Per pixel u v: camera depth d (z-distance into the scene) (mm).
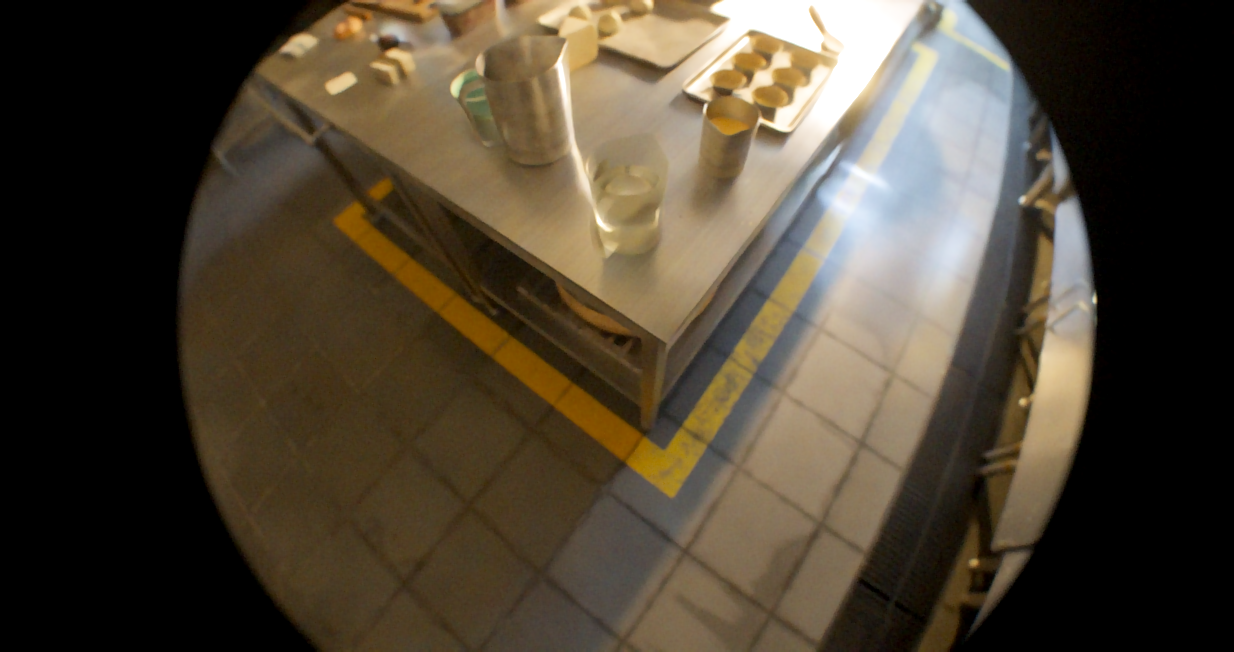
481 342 1436
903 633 1077
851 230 1654
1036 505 733
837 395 1333
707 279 604
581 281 605
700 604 1063
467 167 721
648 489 1208
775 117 772
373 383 1366
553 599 1072
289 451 1251
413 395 1347
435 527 1156
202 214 1803
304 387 1358
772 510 1174
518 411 1321
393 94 843
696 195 681
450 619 1041
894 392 1333
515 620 1045
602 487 1212
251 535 1110
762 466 1234
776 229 1379
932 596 1037
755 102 763
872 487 1194
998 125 2039
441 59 903
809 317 1468
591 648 1014
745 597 1068
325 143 1328
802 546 1125
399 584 1079
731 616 1046
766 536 1141
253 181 1882
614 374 1145
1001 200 1754
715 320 1221
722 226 650
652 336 572
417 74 876
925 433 1265
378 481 1215
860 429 1278
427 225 1108
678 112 784
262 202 1801
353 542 1128
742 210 665
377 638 1004
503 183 700
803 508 1174
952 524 1132
